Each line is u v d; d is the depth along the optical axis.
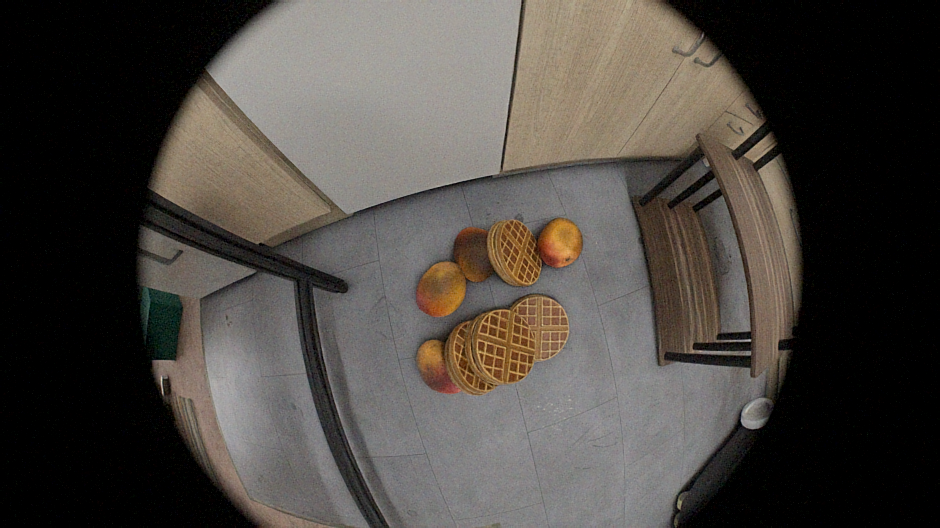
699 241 0.641
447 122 0.393
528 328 0.560
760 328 0.226
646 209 0.672
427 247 0.683
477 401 0.582
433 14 0.181
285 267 0.390
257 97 0.190
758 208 0.289
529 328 0.561
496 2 0.173
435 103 0.342
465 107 0.366
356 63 0.222
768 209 0.290
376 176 0.488
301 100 0.239
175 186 0.201
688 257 0.628
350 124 0.327
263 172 0.332
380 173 0.483
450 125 0.403
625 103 0.382
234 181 0.305
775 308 0.230
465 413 0.575
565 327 0.588
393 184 0.537
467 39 0.231
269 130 0.256
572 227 0.573
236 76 0.136
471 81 0.311
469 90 0.329
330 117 0.296
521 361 0.509
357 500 0.327
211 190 0.283
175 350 0.592
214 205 0.322
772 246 0.265
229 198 0.335
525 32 0.226
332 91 0.251
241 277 0.626
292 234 0.686
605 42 0.232
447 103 0.348
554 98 0.371
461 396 0.587
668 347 0.564
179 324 0.631
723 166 0.314
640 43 0.216
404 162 0.473
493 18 0.199
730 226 0.678
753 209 0.288
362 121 0.331
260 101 0.199
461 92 0.330
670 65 0.247
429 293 0.535
